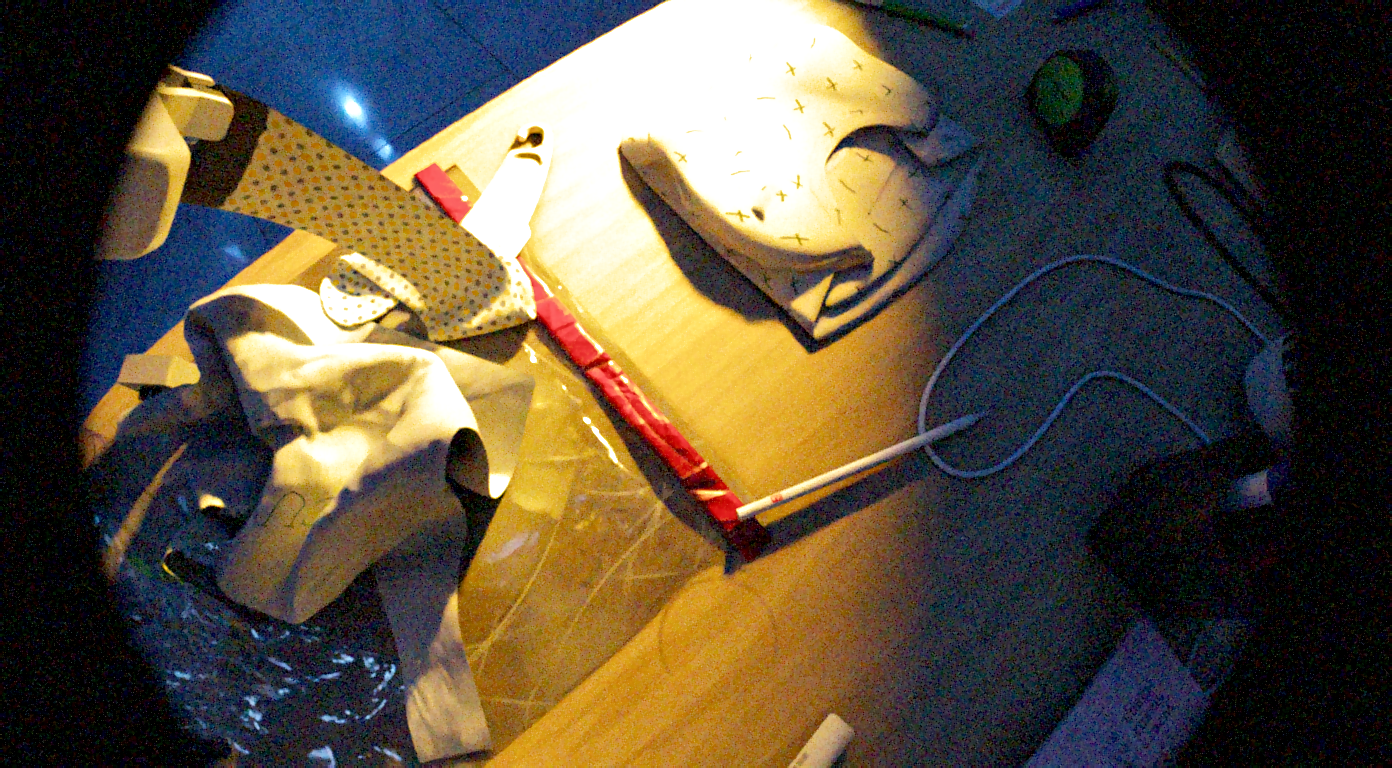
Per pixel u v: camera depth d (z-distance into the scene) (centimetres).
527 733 27.5
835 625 29.3
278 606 26.4
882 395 33.7
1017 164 39.9
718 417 33.2
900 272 36.4
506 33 148.9
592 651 28.9
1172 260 37.3
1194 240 38.0
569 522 31.2
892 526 31.1
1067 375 34.2
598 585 30.0
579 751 27.2
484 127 40.9
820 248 34.9
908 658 28.7
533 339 34.9
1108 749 25.3
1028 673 28.3
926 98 38.7
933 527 31.1
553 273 36.5
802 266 34.9
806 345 34.8
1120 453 32.4
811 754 25.9
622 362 34.4
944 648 28.9
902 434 32.9
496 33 149.0
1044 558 30.4
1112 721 25.8
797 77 40.0
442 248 32.4
